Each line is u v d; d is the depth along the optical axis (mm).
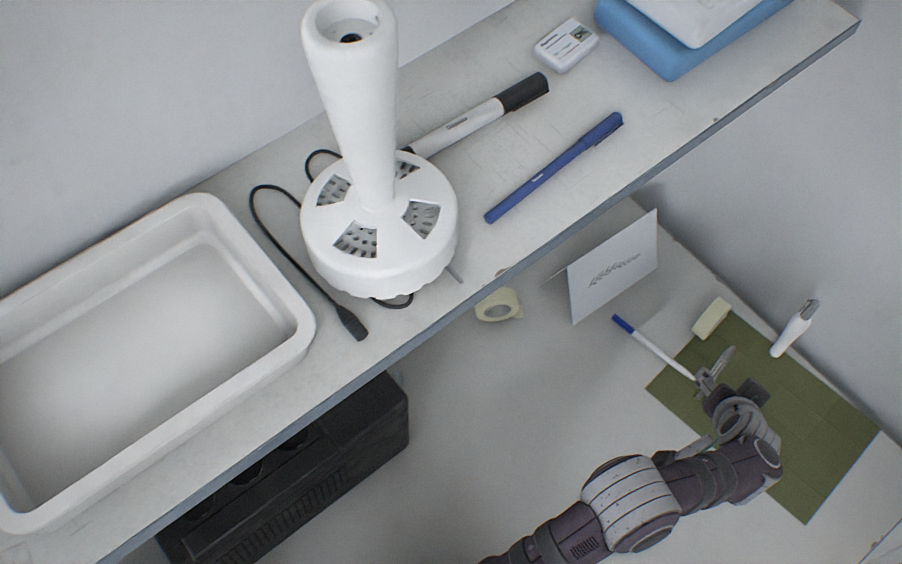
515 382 1106
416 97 714
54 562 529
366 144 529
